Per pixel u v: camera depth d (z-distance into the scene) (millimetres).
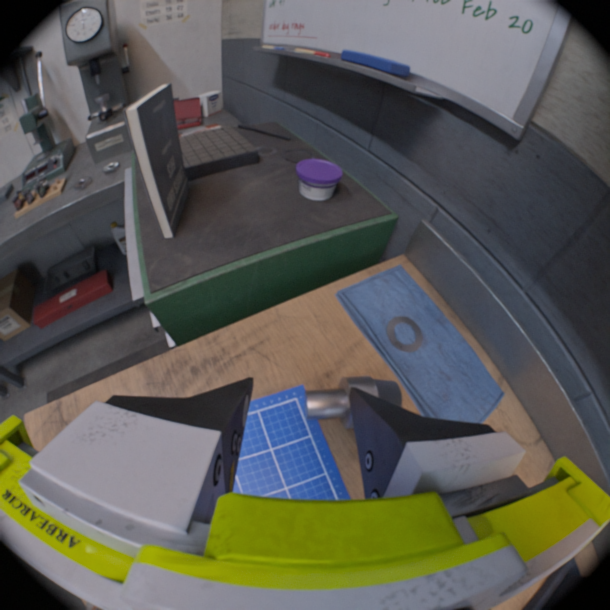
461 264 374
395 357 358
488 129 259
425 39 239
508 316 323
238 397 85
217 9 665
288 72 569
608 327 196
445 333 393
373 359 358
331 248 438
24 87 413
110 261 1221
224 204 424
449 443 58
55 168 620
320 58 349
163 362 318
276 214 421
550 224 241
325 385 331
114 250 1249
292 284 464
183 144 494
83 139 827
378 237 490
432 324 401
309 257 426
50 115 615
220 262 351
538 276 283
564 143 177
